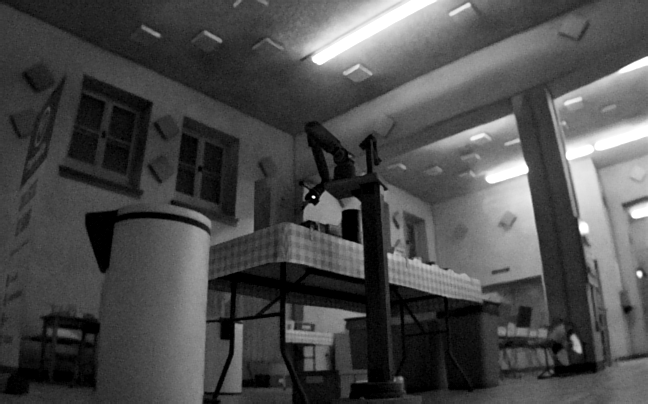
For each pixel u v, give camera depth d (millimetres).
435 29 5601
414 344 3609
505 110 5769
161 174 5866
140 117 6202
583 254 4469
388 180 10051
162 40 5664
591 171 8886
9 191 4417
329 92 6927
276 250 1852
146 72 6132
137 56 5927
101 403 1090
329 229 2569
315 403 2209
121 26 5350
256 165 7308
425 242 10856
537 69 5297
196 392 1183
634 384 1718
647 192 8653
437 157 9026
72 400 1766
